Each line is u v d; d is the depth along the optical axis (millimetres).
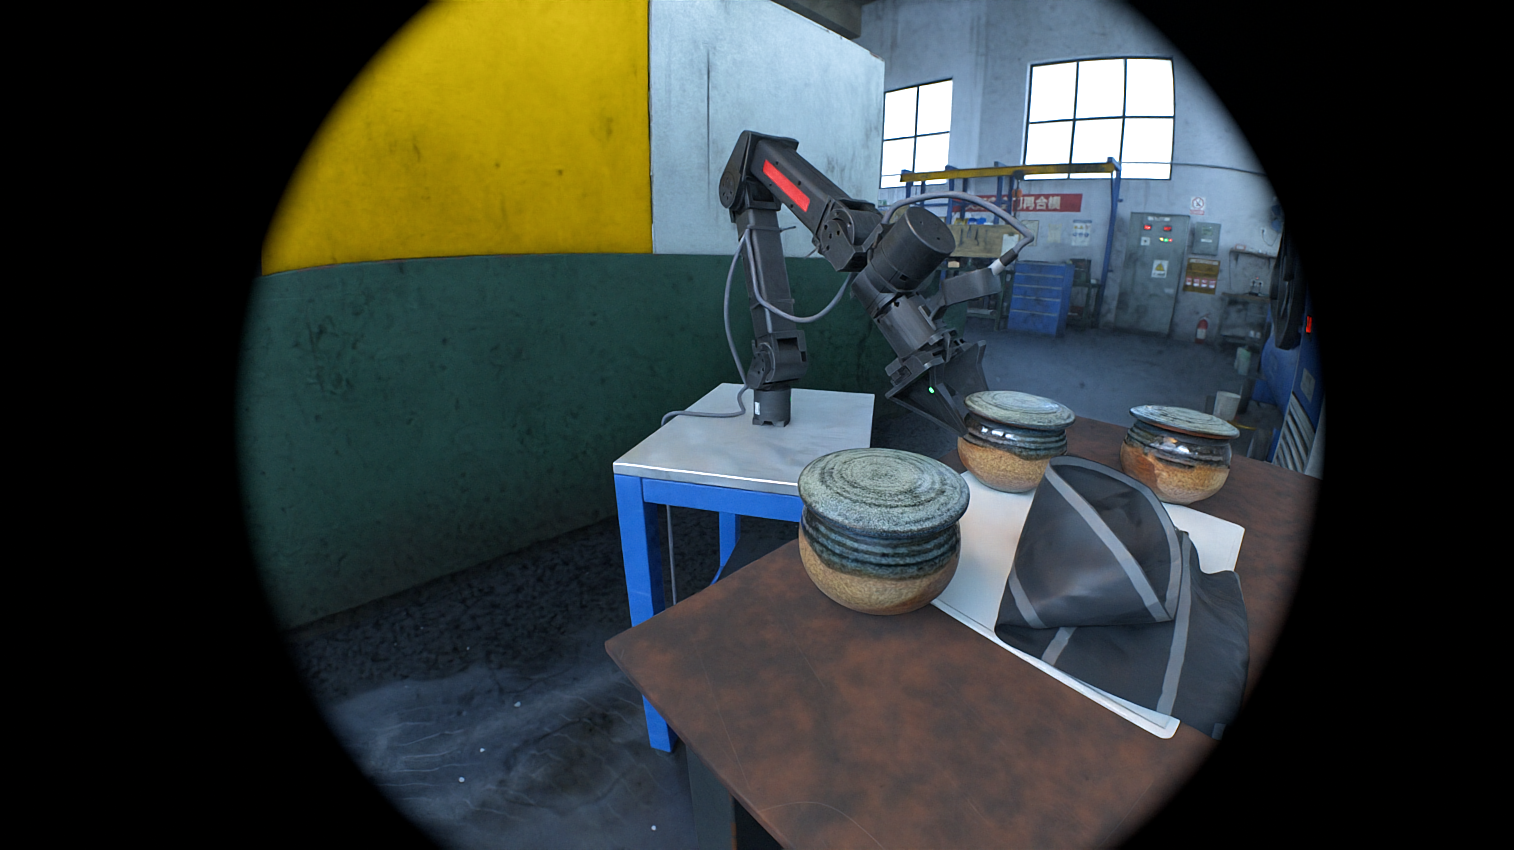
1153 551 312
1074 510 280
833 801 188
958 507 265
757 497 574
